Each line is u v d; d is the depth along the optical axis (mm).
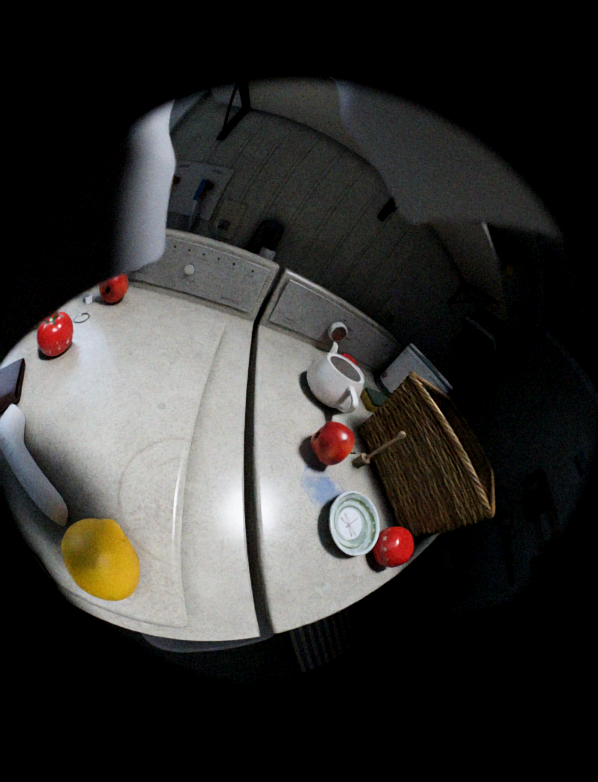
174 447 151
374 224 378
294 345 494
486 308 604
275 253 412
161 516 101
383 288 548
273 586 110
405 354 528
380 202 319
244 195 290
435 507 181
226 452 202
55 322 76
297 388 365
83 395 110
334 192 305
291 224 375
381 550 161
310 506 203
